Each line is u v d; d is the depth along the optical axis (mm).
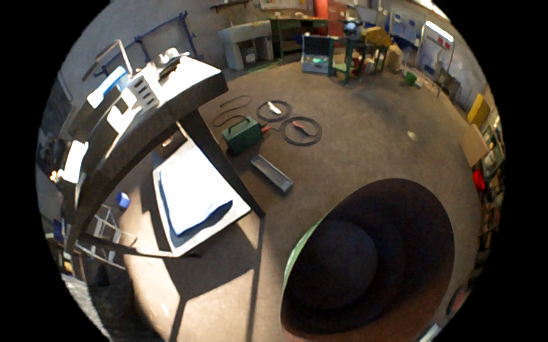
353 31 951
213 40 1766
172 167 828
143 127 129
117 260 712
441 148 907
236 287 667
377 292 425
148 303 532
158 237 856
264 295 631
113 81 169
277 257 747
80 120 92
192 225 618
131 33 673
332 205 860
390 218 472
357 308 416
